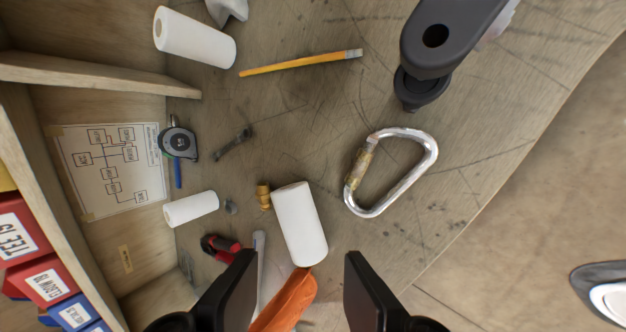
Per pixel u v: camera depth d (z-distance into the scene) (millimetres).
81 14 250
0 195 174
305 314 285
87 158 350
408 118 146
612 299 503
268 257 309
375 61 151
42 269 221
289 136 224
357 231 196
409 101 76
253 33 224
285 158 236
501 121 111
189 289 682
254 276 73
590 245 552
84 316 302
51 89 261
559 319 634
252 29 223
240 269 60
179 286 678
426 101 73
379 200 169
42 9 216
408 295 1050
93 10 260
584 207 549
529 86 99
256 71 225
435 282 942
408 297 1052
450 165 135
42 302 235
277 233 279
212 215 407
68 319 278
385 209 173
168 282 676
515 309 730
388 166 164
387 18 138
